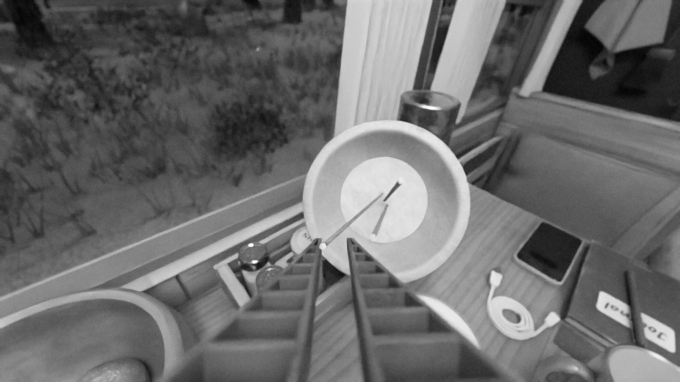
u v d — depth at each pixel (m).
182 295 0.355
